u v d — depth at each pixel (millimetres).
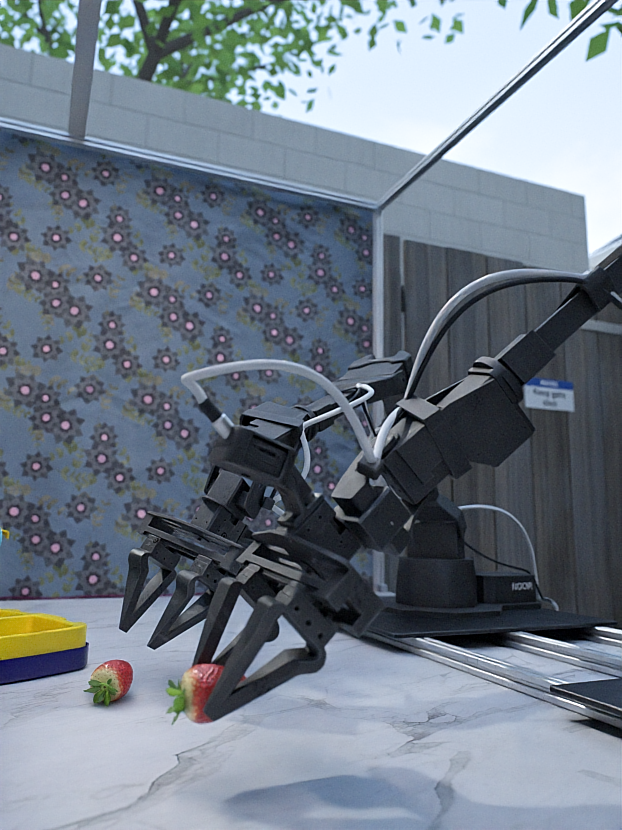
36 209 1420
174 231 1528
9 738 484
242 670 384
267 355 1586
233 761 445
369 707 581
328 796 391
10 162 1412
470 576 1020
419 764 446
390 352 1906
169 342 1478
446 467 476
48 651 674
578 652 765
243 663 383
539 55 1161
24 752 455
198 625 1013
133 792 392
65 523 1331
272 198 1656
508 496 1986
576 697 537
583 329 2208
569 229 4611
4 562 1305
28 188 1417
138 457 1420
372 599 380
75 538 1339
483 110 1303
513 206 4445
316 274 1660
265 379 1574
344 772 429
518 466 2018
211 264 1551
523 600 1086
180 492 1436
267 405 761
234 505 660
